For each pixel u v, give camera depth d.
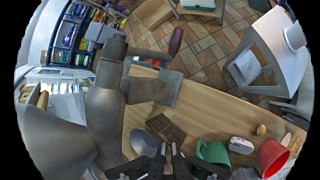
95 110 0.072
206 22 0.937
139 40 1.443
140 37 1.435
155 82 0.162
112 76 0.083
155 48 1.297
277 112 0.483
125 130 0.357
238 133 0.169
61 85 1.975
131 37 1.542
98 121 0.075
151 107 0.289
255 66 0.532
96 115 0.073
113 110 0.084
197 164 0.070
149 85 0.148
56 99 0.461
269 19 0.099
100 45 2.243
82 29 1.869
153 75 0.283
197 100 0.226
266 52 0.166
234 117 0.179
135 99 0.129
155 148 0.283
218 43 0.902
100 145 0.081
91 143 0.069
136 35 1.481
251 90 0.469
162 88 0.190
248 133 0.153
